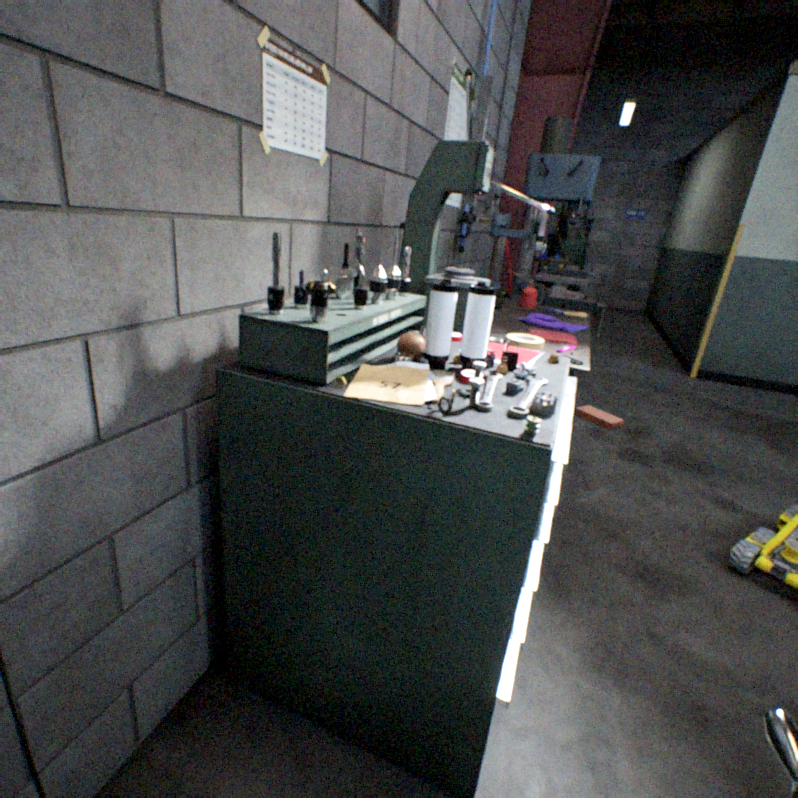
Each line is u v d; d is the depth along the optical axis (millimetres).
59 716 905
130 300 858
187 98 882
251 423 1006
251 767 1109
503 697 1019
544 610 1650
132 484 949
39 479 771
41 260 705
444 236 2597
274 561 1100
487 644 933
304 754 1145
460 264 3064
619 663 1471
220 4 909
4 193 645
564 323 2000
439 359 1097
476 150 1427
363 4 1424
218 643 1354
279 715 1227
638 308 9004
